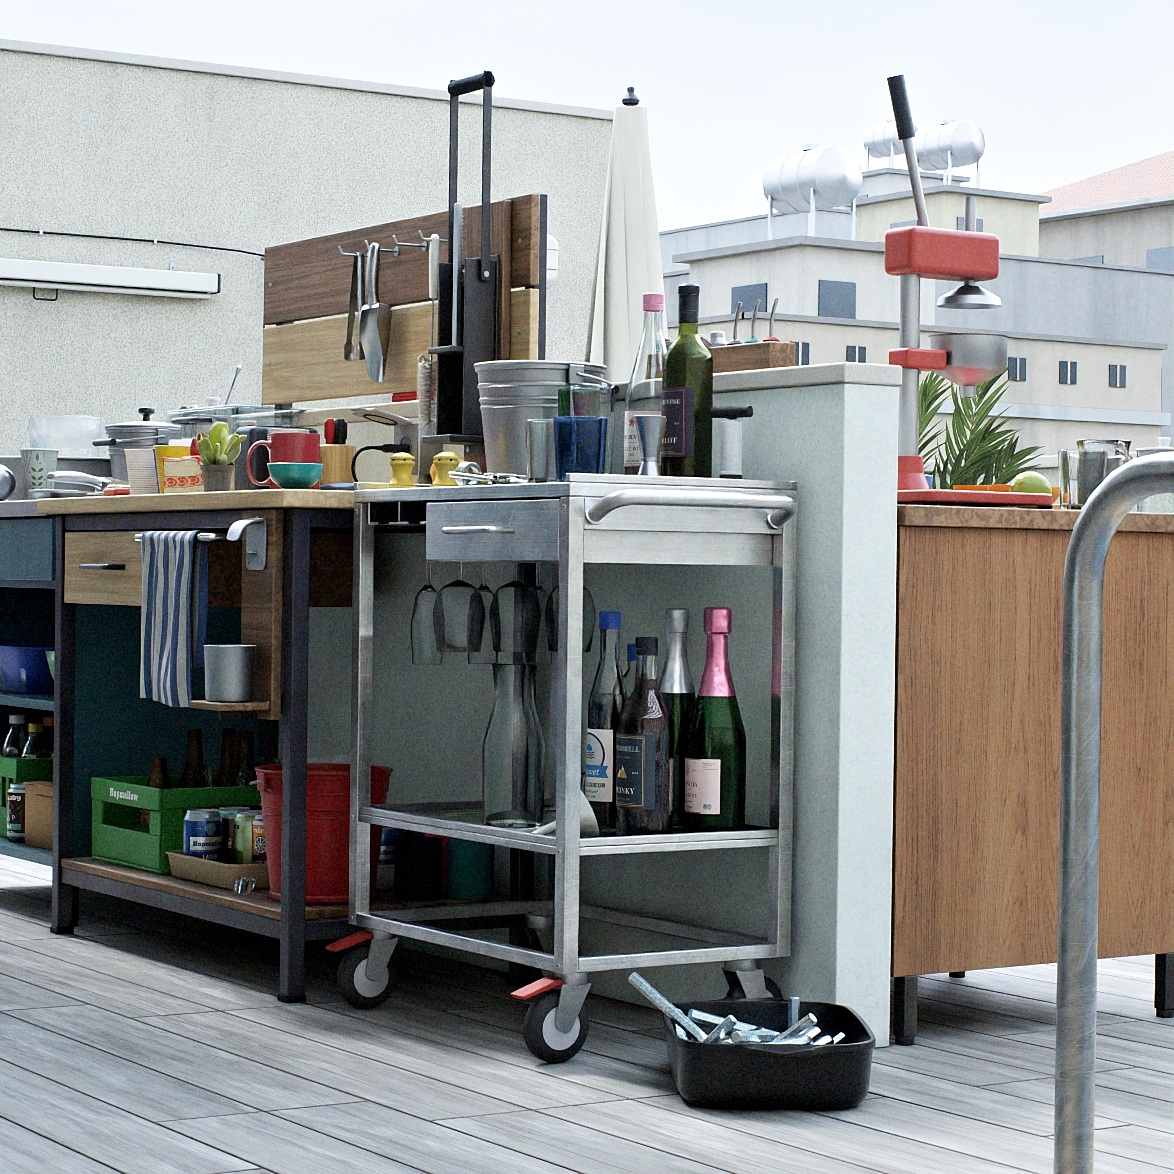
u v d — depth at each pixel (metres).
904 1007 4.048
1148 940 4.314
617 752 3.991
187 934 5.181
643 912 4.393
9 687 5.646
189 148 10.625
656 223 10.210
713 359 4.291
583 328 11.598
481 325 4.625
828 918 4.000
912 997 4.056
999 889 4.148
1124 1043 4.093
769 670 4.123
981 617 4.123
